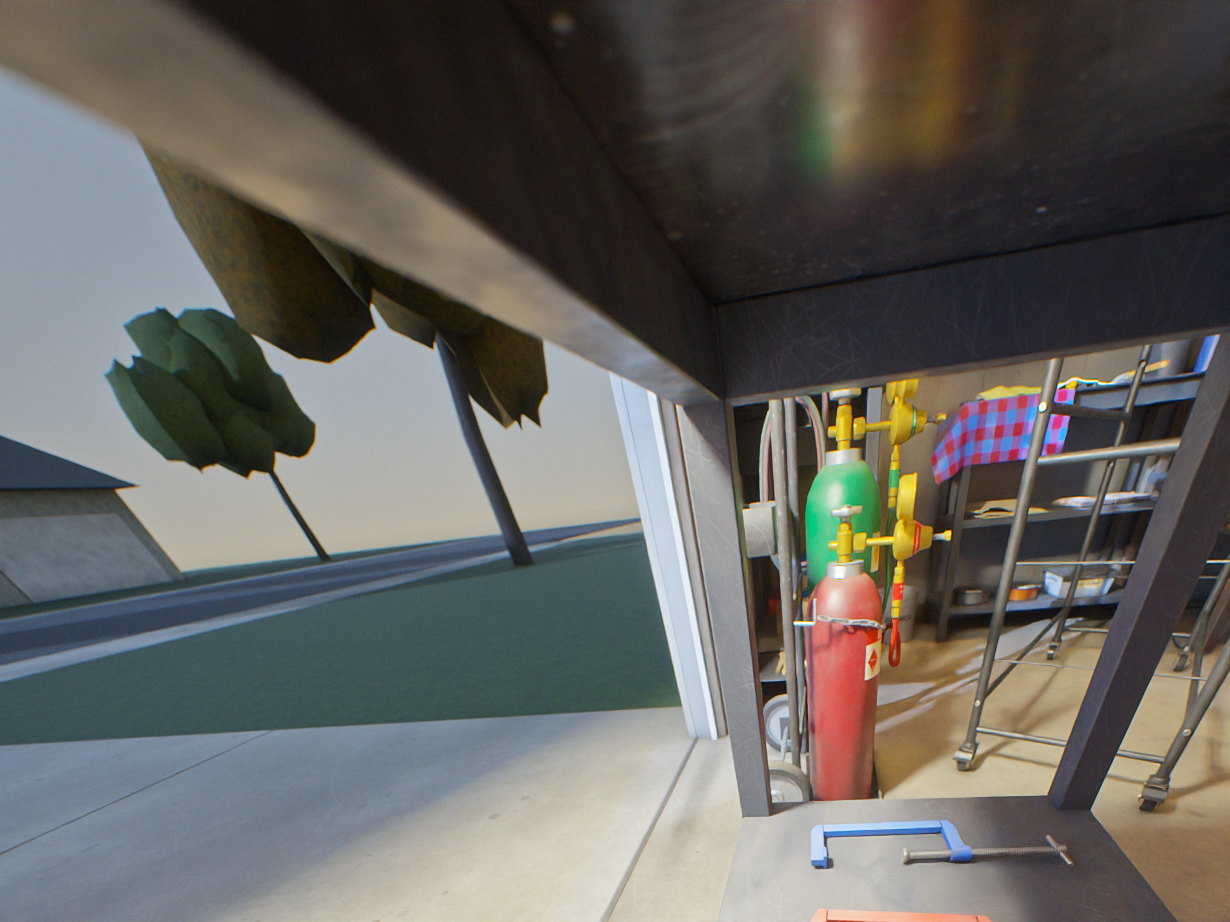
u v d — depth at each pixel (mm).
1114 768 1330
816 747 1178
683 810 1374
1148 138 249
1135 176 284
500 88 143
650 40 163
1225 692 1647
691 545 1352
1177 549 479
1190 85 215
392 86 107
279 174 106
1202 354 1720
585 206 193
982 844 658
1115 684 574
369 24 102
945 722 1673
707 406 440
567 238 179
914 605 2390
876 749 1560
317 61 91
